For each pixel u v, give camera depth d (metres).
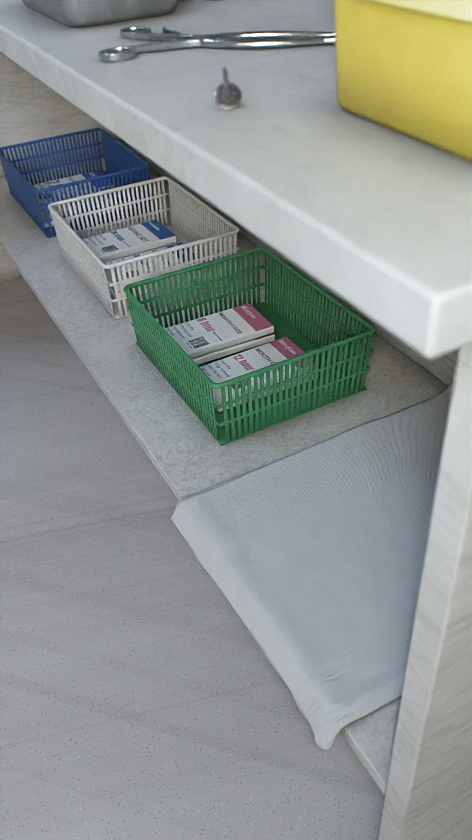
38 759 1.100
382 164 0.467
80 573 1.374
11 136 2.082
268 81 0.632
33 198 1.749
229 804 1.036
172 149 0.543
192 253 1.586
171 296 1.374
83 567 1.385
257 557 0.963
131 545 1.423
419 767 0.659
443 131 0.467
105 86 0.643
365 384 1.256
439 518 0.484
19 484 1.572
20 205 1.944
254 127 0.536
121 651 1.239
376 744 0.765
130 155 1.898
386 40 0.482
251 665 1.207
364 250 0.375
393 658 0.838
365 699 0.798
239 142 0.512
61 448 1.659
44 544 1.435
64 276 1.616
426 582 0.527
